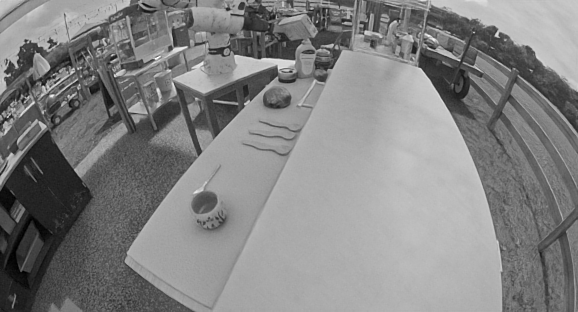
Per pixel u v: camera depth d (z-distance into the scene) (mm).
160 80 2228
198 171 493
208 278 317
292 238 255
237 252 355
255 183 468
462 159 360
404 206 284
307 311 192
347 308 192
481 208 270
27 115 1732
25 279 552
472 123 2473
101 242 1170
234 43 3350
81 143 2114
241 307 193
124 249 1167
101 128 2342
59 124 2739
